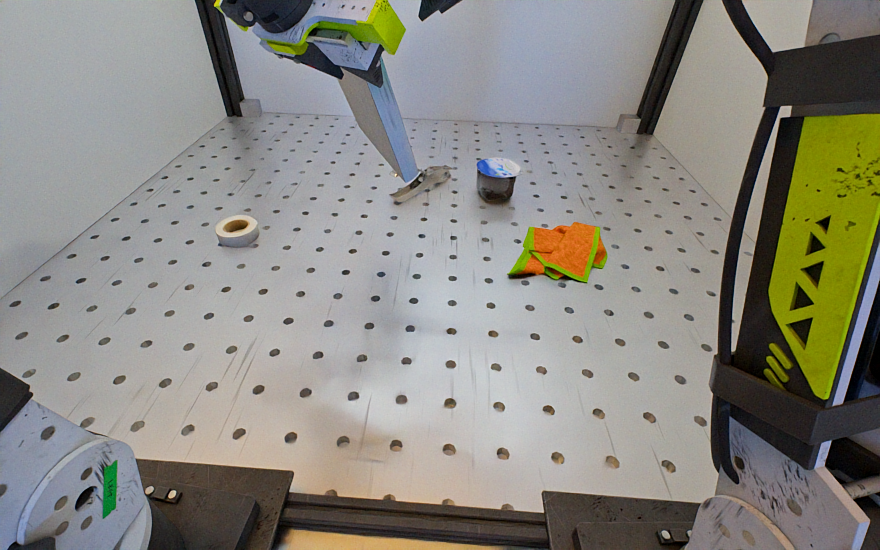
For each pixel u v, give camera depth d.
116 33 0.703
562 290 0.575
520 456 0.392
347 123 1.047
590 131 1.035
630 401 0.440
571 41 0.943
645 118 1.000
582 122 1.056
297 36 0.311
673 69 0.929
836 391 0.151
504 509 0.338
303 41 0.316
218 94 1.024
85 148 0.656
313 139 0.965
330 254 0.628
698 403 0.440
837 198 0.139
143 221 0.693
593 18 0.912
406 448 0.396
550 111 1.044
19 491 0.181
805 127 0.146
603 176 0.845
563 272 0.589
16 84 0.546
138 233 0.662
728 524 0.200
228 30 0.977
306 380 0.454
